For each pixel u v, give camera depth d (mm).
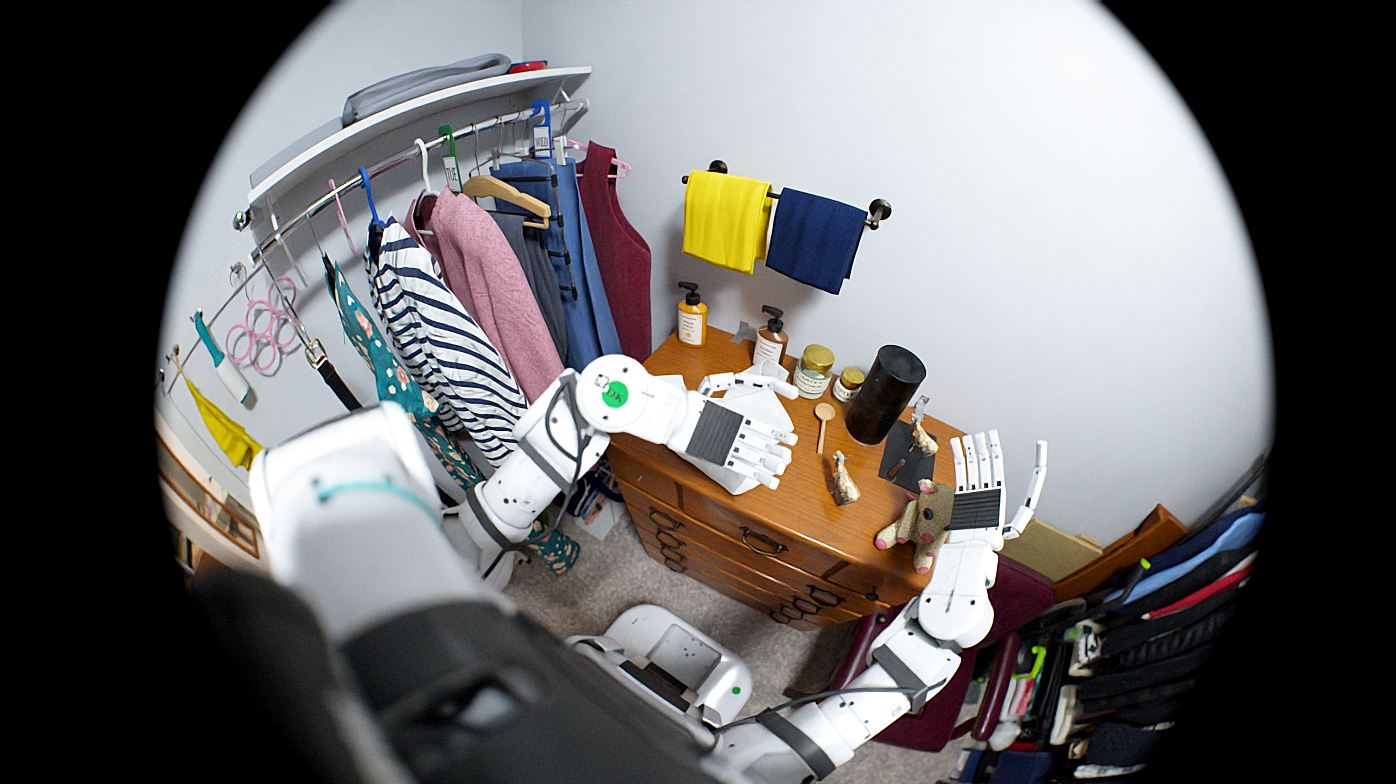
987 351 596
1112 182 213
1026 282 455
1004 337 552
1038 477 294
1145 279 257
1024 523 295
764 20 341
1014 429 664
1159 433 359
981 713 578
